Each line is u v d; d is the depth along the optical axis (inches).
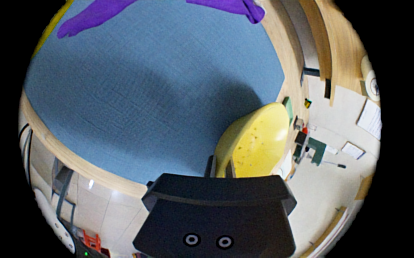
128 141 4.92
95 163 4.15
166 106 5.40
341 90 10.08
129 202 39.00
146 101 4.86
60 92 2.26
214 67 5.95
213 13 4.67
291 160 27.45
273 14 6.95
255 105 8.68
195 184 2.76
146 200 2.55
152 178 6.14
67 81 2.39
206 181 2.85
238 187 2.50
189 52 5.03
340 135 16.94
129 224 42.28
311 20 4.66
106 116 4.07
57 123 2.43
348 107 9.82
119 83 3.99
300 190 43.69
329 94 9.19
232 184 2.64
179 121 5.97
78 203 23.36
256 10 5.17
